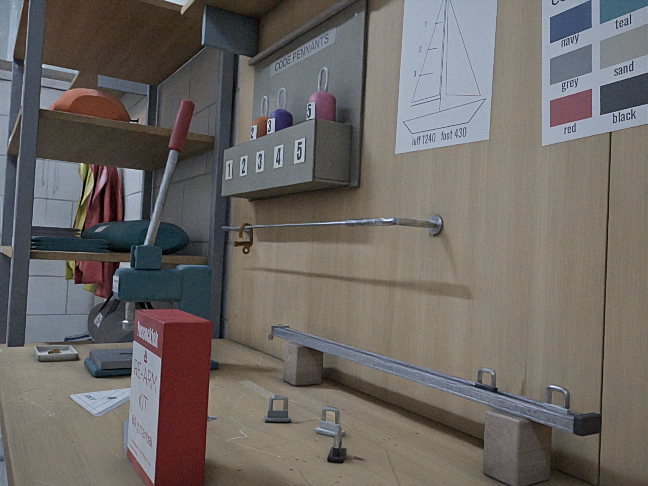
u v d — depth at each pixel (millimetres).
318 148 1036
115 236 1748
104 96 1623
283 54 1344
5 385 945
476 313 795
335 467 652
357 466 658
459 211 835
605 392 628
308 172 1043
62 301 3330
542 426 634
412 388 901
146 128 1561
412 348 906
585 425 565
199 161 1909
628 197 619
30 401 859
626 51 629
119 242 1722
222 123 1640
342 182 1064
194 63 2015
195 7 1440
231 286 1555
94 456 650
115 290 1098
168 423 556
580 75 677
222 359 1260
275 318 1319
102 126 1504
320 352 1064
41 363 1128
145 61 2058
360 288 1037
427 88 910
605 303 637
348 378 1053
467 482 627
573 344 665
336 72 1135
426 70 914
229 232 1647
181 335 562
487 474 646
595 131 656
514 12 768
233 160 1354
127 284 1087
